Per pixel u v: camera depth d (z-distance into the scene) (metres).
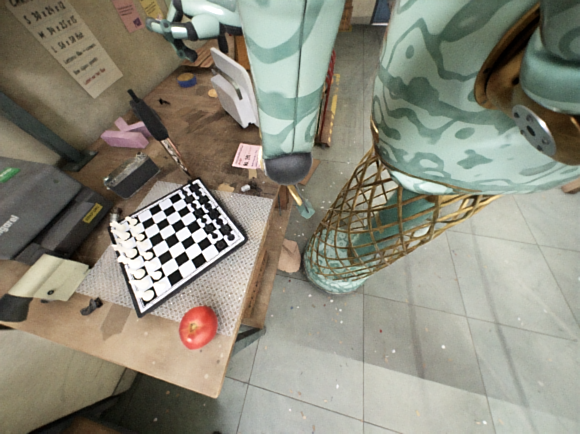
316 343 0.965
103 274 0.397
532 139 0.144
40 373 0.564
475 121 0.199
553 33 0.085
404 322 0.996
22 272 0.407
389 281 1.107
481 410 0.814
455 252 1.179
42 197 0.353
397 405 0.833
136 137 0.580
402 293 1.070
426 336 0.960
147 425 0.836
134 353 0.322
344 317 1.020
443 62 0.178
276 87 0.100
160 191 0.512
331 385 0.878
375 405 0.836
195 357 0.315
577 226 1.232
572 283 1.057
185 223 0.423
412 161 0.293
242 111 0.577
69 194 0.391
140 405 0.871
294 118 0.119
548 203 1.332
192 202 0.434
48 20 0.507
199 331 0.284
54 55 0.530
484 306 1.018
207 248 0.388
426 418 0.808
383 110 0.273
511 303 1.019
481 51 0.148
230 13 0.230
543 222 1.258
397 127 0.265
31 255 0.355
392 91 0.242
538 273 1.093
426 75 0.198
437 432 0.786
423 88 0.207
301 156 0.175
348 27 3.307
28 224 0.341
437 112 0.213
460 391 0.848
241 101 0.552
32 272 0.323
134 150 0.609
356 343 0.958
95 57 0.620
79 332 0.342
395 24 0.219
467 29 0.155
